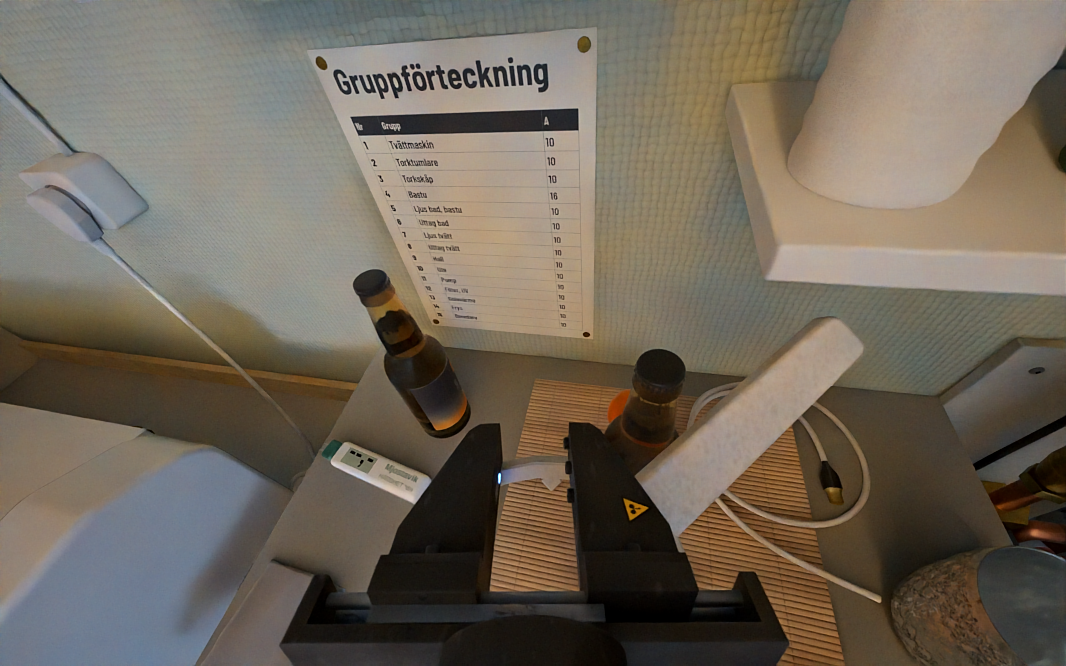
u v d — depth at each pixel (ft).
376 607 0.405
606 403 1.493
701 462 0.637
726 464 0.636
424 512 0.500
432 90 0.937
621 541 0.460
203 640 1.351
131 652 1.143
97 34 1.011
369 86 0.960
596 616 0.393
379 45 0.885
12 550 0.975
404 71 0.917
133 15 0.957
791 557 1.095
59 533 0.991
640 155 0.965
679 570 0.407
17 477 1.194
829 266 0.477
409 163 1.099
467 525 0.482
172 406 2.499
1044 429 1.148
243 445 2.254
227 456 1.379
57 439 1.330
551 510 1.263
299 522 1.339
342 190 1.235
